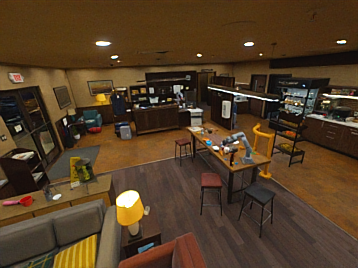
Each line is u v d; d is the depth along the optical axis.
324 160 4.303
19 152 3.454
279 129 6.106
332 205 2.976
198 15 0.796
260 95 2.210
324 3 0.767
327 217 2.754
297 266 2.123
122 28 0.973
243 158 2.825
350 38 2.137
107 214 2.243
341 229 2.570
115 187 3.620
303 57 5.612
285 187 3.407
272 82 7.120
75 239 2.057
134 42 1.462
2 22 0.856
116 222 2.201
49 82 5.299
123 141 5.971
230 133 6.257
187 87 8.791
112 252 1.816
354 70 4.516
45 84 5.035
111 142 5.933
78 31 1.017
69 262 1.749
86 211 2.062
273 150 4.884
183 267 1.426
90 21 0.827
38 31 1.017
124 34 1.131
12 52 1.981
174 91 8.535
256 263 2.149
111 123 8.087
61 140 5.421
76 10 0.685
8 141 3.319
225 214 2.844
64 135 5.458
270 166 4.124
